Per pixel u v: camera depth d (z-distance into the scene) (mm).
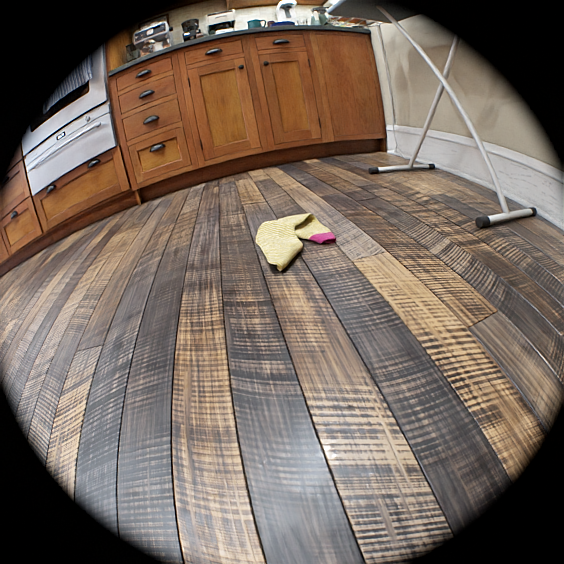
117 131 1156
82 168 1176
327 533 163
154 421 290
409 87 1078
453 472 180
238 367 355
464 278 424
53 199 1199
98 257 836
